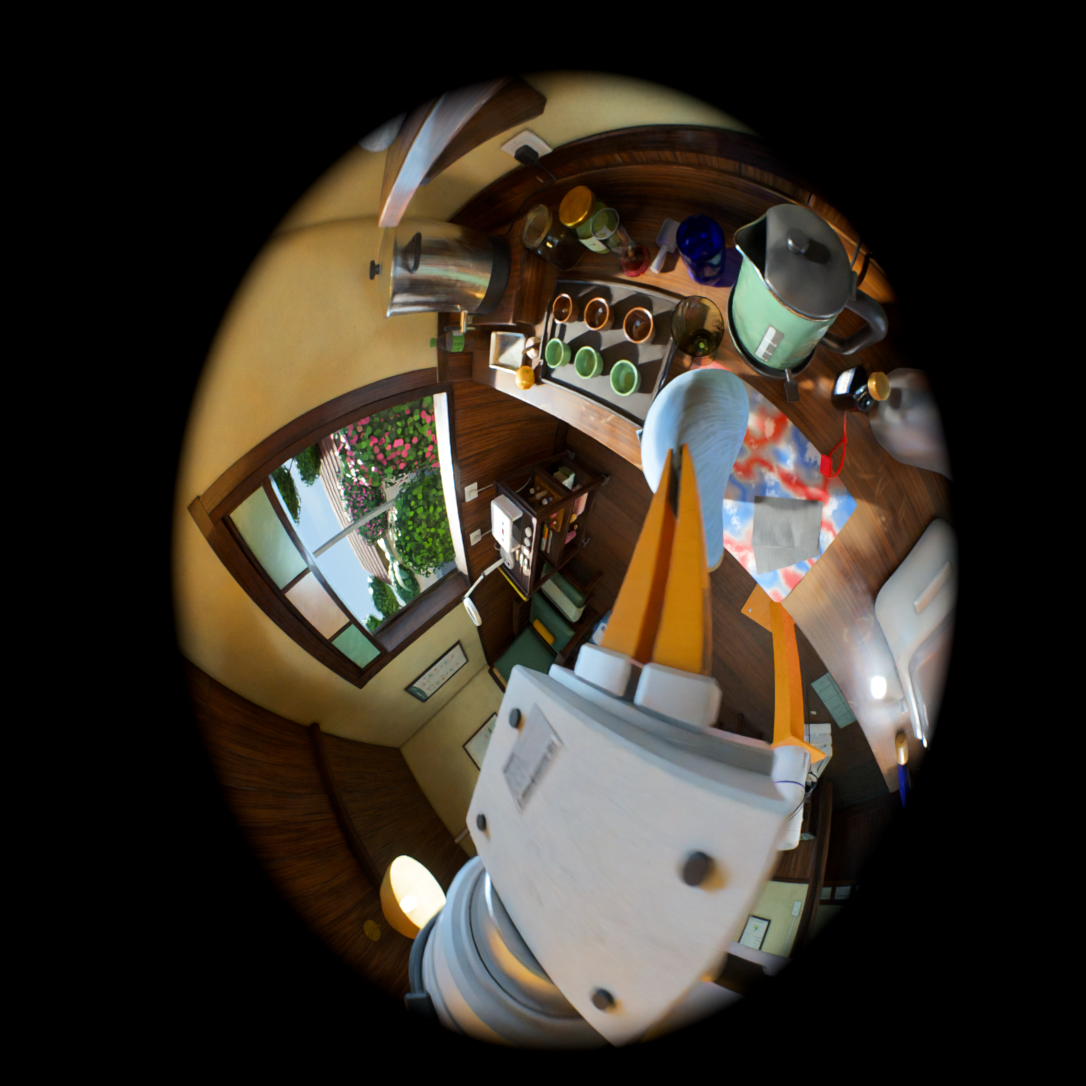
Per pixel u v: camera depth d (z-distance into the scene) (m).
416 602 1.390
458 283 0.267
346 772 0.673
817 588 0.243
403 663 1.264
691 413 0.104
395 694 1.307
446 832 1.281
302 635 0.476
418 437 1.558
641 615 0.066
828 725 0.609
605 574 1.902
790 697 0.460
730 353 0.232
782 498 0.264
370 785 0.832
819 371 0.121
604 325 0.322
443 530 2.414
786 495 0.256
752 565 0.355
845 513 0.160
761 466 0.277
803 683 0.812
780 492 0.264
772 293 0.068
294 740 0.367
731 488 0.340
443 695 2.073
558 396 0.535
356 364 0.347
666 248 0.183
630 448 0.470
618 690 0.056
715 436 0.120
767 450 0.257
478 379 0.724
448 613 1.497
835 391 0.104
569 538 1.644
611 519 1.614
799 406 0.178
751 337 0.157
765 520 0.305
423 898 0.311
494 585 1.871
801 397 0.168
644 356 0.341
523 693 0.066
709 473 0.111
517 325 0.495
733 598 1.128
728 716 1.444
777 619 0.779
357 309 0.244
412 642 1.258
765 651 1.033
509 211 0.242
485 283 0.306
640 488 1.341
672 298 0.235
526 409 1.114
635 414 0.417
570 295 0.357
